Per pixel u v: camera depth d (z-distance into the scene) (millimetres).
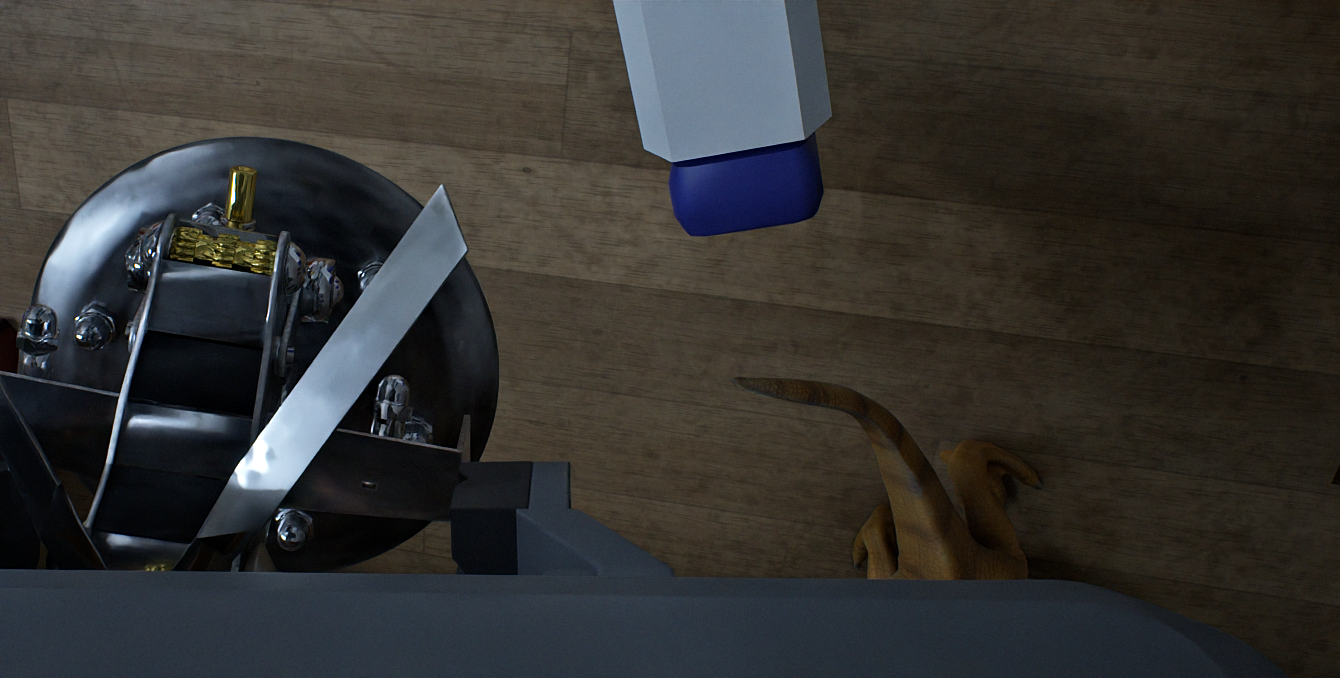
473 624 102
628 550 131
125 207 211
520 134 390
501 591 107
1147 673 91
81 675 97
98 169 428
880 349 396
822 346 399
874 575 384
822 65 161
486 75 383
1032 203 365
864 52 356
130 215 211
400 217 209
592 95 379
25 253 450
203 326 162
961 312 384
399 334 131
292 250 165
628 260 401
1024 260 373
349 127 401
